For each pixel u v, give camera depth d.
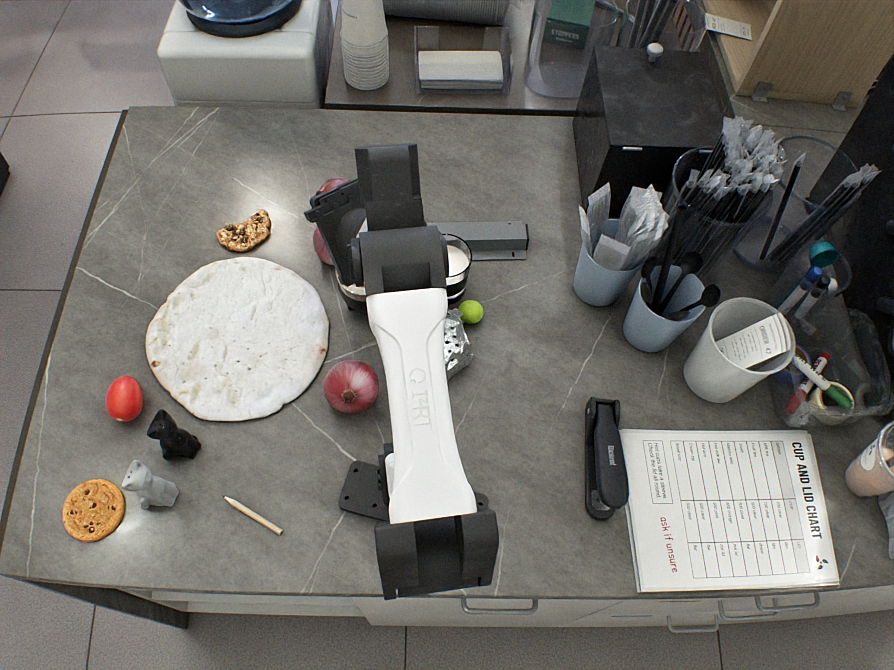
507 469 0.940
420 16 1.393
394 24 1.406
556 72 1.351
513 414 0.981
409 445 0.496
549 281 1.096
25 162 2.359
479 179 1.196
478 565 0.509
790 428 0.985
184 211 1.139
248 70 1.289
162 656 1.612
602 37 1.409
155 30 2.720
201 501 0.905
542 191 1.187
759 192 0.888
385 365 0.516
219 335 1.021
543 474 0.939
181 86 1.322
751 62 1.254
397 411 0.503
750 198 0.894
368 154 0.562
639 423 0.981
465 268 1.024
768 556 0.890
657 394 1.004
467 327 1.049
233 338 1.015
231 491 0.913
